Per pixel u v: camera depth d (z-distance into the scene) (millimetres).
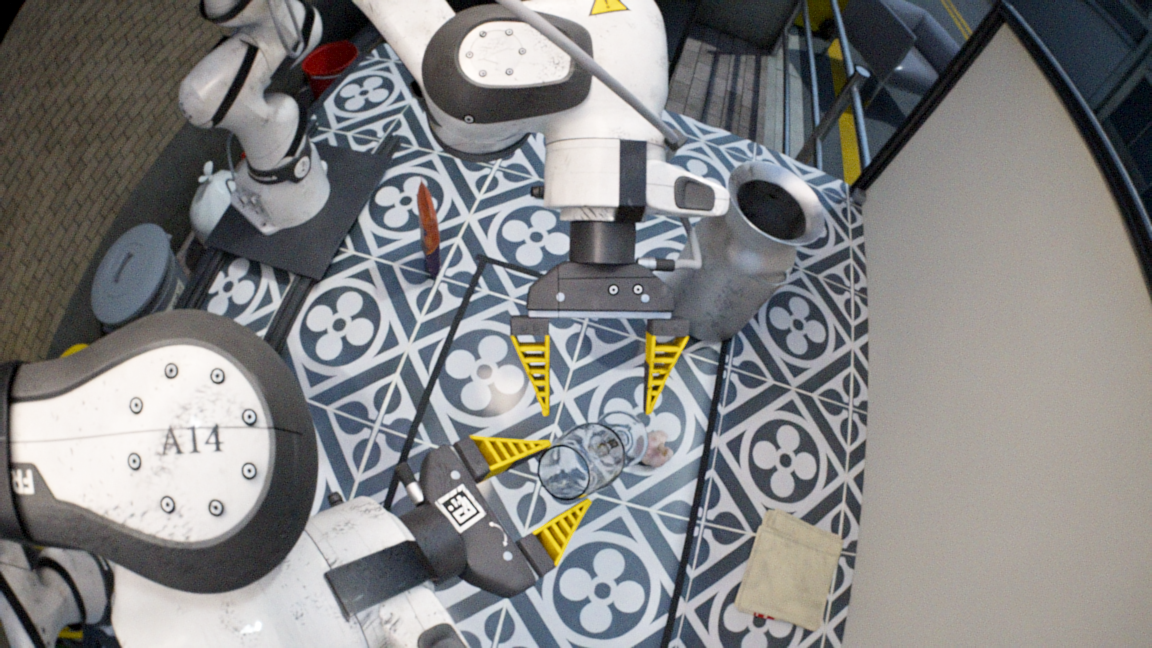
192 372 124
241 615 173
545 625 696
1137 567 288
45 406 86
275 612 186
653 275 384
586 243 364
